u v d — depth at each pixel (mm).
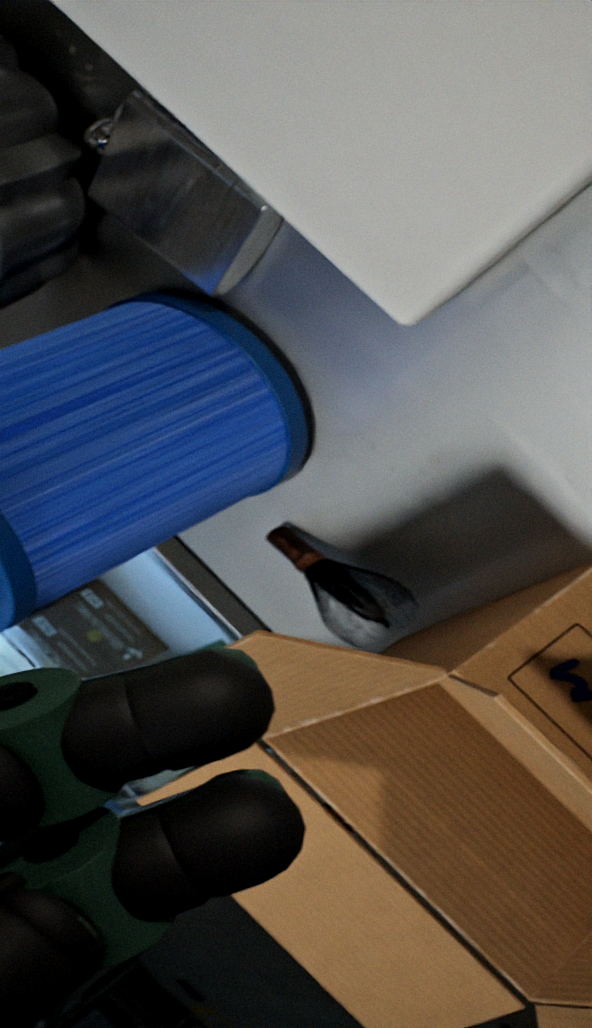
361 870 745
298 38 515
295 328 690
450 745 796
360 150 531
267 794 102
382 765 768
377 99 508
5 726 95
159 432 655
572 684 589
